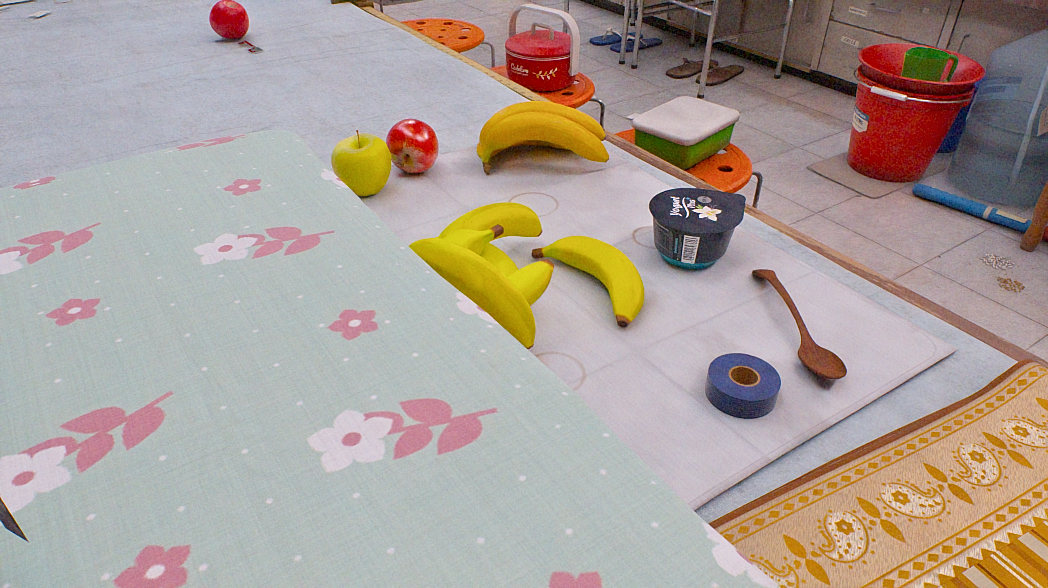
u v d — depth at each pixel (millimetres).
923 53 2029
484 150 1020
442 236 775
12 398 255
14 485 224
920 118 1948
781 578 498
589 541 208
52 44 1517
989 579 498
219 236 345
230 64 1423
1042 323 1572
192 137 1137
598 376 688
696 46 3141
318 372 267
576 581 199
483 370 268
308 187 384
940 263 1762
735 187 1162
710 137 1204
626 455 236
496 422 247
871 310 773
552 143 1082
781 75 2846
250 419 247
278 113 1220
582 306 777
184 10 1740
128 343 279
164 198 374
